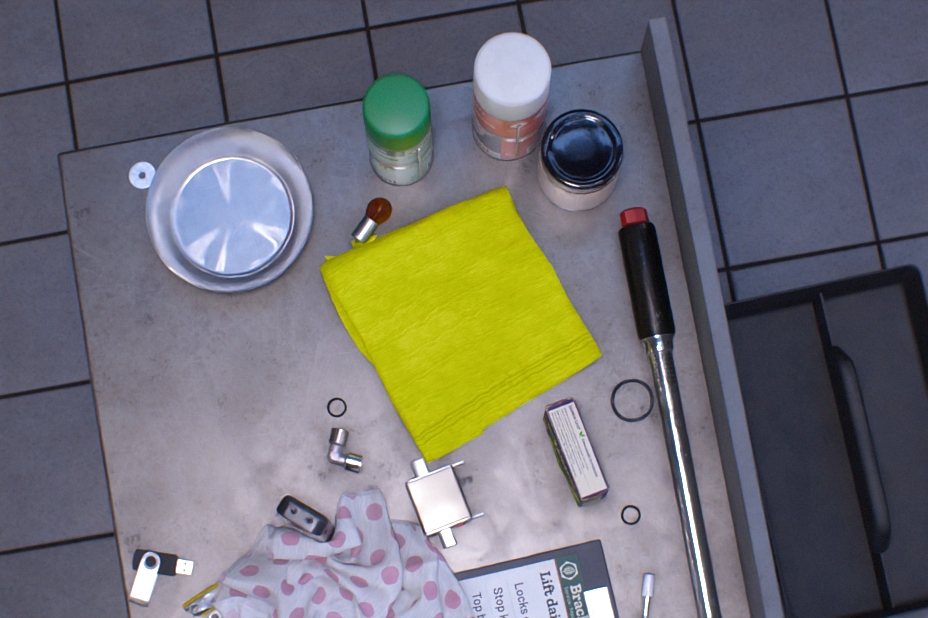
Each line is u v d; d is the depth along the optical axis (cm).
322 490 208.1
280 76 300.7
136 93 300.4
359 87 300.5
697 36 301.7
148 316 210.6
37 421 293.5
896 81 300.8
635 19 302.0
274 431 208.9
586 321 210.6
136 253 211.5
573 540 207.4
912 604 288.5
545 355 209.2
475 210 210.1
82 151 213.1
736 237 297.4
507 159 212.4
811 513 291.3
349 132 213.4
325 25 301.9
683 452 206.2
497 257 209.8
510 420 209.1
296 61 301.1
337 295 209.0
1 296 296.1
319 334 210.4
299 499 208.0
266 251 210.7
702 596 204.4
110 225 211.9
